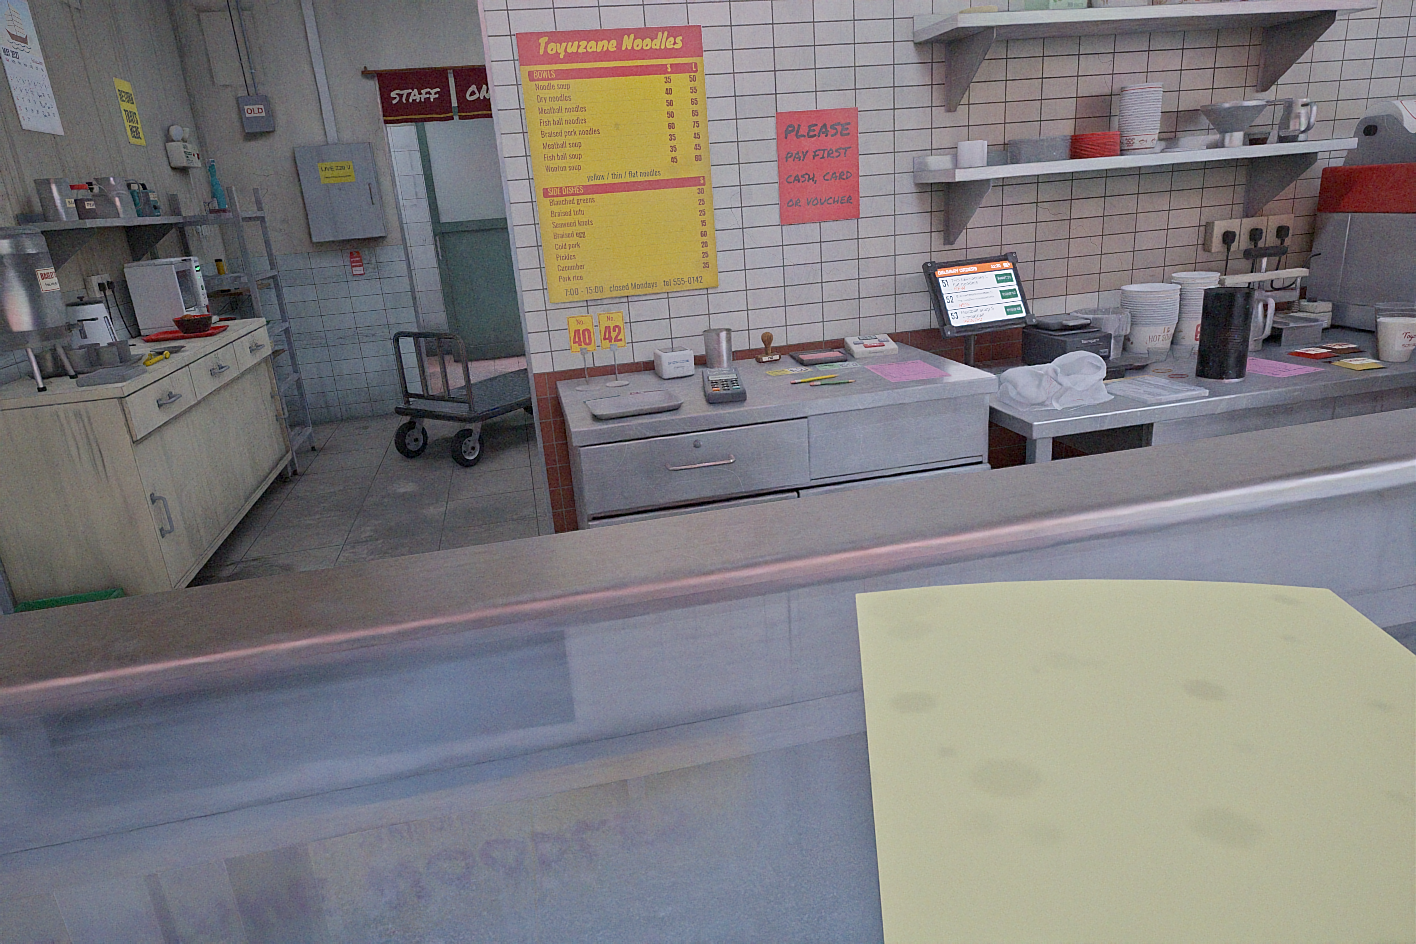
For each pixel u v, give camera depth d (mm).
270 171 5425
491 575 163
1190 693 112
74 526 2829
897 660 129
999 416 1912
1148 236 2409
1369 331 2382
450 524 3818
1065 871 87
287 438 4592
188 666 143
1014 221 2313
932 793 100
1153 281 2453
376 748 154
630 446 1723
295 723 150
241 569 3500
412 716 154
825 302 2266
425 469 4656
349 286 5710
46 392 2736
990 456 2502
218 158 5345
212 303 5130
